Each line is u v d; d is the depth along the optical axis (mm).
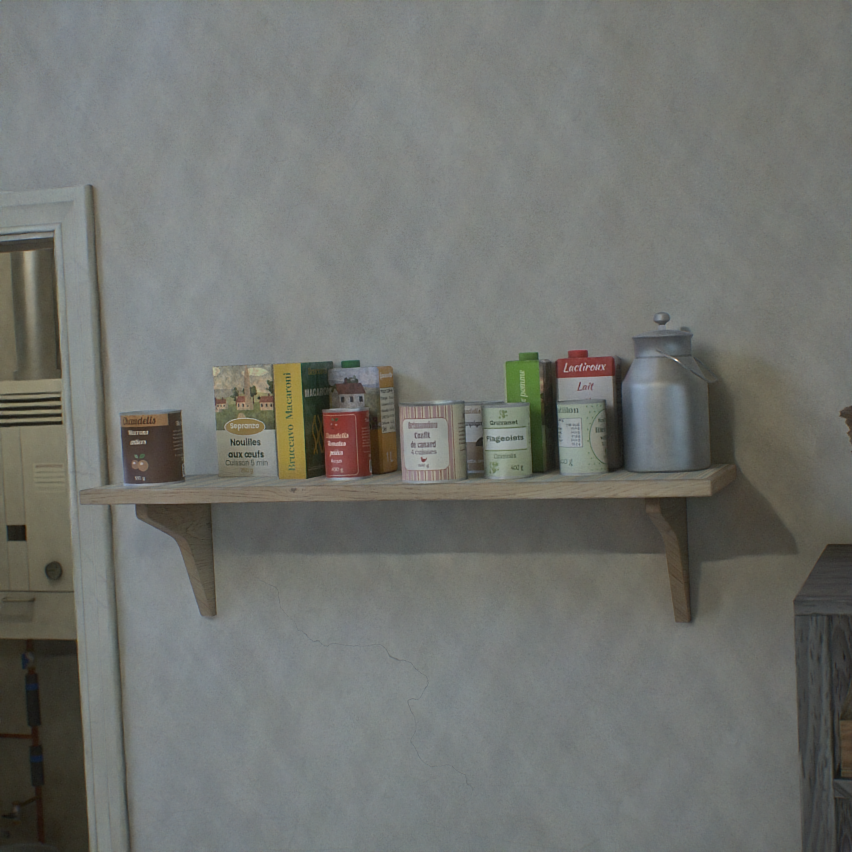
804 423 2365
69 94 2737
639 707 2475
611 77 2427
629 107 2420
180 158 2675
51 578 4794
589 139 2444
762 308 2374
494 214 2501
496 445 2317
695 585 2434
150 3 2675
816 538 2370
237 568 2689
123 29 2695
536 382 2389
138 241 2711
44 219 2758
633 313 2439
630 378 2321
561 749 2521
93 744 2794
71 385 2763
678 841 2469
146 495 2443
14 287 4923
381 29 2543
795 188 2347
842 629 2317
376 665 2617
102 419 2743
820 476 2362
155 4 2672
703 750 2446
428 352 2552
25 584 4842
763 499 2392
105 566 2746
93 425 2736
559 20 2447
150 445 2494
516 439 2314
